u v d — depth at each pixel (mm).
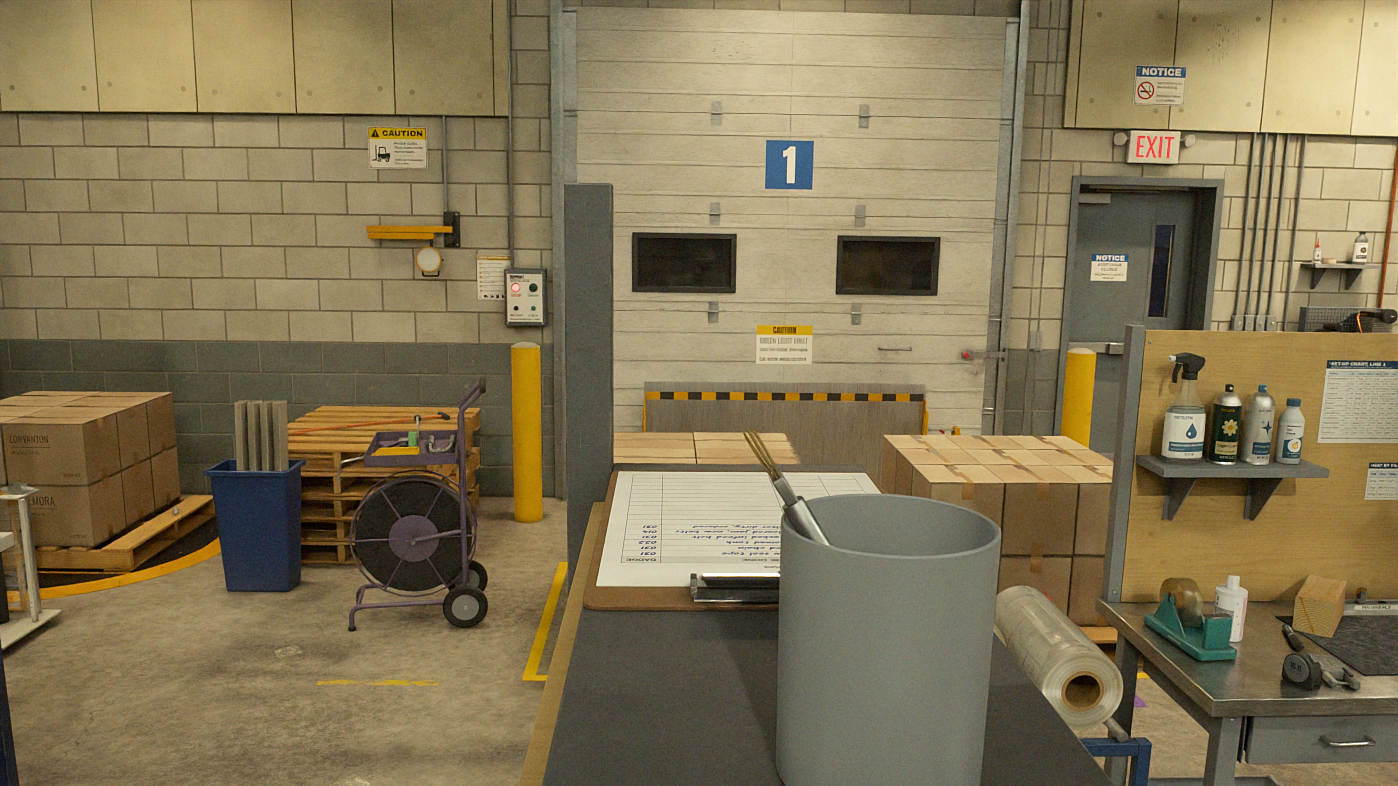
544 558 5483
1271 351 2529
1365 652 2326
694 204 6322
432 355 6508
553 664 564
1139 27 6252
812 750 376
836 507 426
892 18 6162
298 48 6112
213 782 3248
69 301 6369
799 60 6189
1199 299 6682
